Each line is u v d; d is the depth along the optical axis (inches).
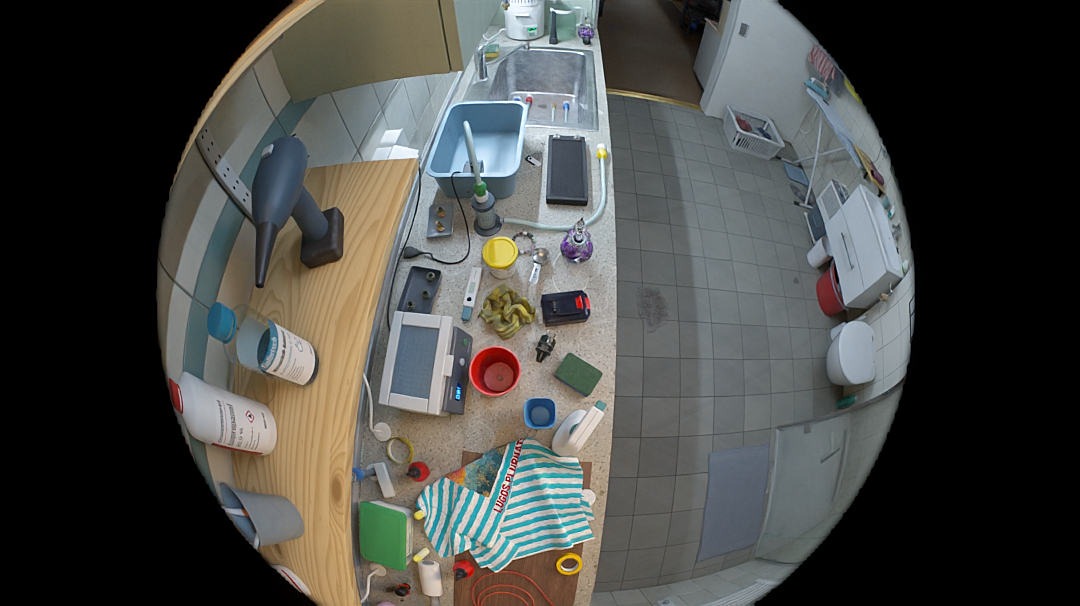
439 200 40.16
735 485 56.03
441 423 30.63
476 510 26.34
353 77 15.14
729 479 56.74
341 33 11.88
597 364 32.77
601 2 120.24
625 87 101.57
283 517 9.18
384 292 34.73
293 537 9.28
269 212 10.03
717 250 77.14
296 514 10.43
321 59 13.26
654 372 66.54
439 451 29.60
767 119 87.17
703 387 64.99
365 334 14.53
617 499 57.06
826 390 62.43
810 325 69.31
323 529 10.66
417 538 25.97
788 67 65.40
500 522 26.14
